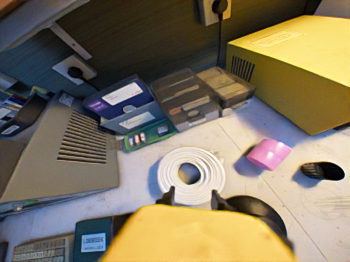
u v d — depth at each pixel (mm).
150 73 430
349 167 199
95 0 214
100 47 302
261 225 65
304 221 181
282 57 222
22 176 161
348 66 162
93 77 375
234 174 268
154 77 452
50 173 199
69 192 209
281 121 300
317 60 189
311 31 243
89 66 327
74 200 362
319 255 150
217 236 56
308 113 229
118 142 449
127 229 60
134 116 365
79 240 268
